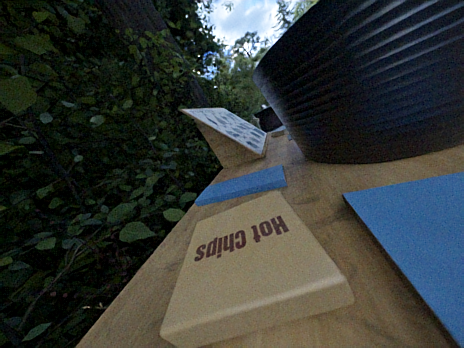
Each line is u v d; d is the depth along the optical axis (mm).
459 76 134
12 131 717
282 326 101
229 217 194
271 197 194
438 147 175
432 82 139
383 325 83
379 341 79
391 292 93
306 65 172
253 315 95
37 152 605
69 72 1246
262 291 97
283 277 99
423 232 101
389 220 118
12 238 573
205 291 114
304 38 155
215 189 363
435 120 158
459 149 172
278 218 153
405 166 185
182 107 1250
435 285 78
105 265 954
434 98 147
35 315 621
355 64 149
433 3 111
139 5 1522
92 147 796
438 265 84
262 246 130
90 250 409
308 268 98
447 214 105
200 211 324
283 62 186
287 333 97
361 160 218
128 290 198
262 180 292
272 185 271
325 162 271
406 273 87
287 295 90
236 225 172
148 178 775
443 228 98
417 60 133
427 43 125
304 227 129
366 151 205
